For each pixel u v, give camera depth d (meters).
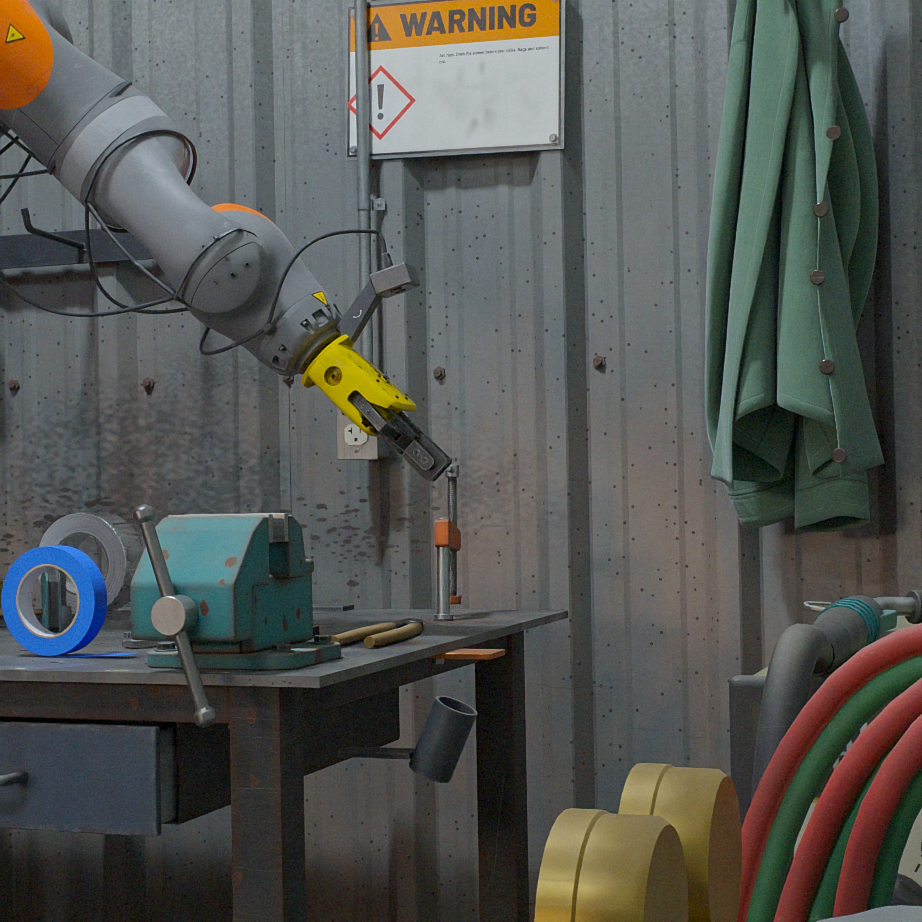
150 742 1.599
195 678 1.517
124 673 1.584
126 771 1.607
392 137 2.469
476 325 2.460
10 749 1.648
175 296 1.860
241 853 1.572
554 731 2.390
